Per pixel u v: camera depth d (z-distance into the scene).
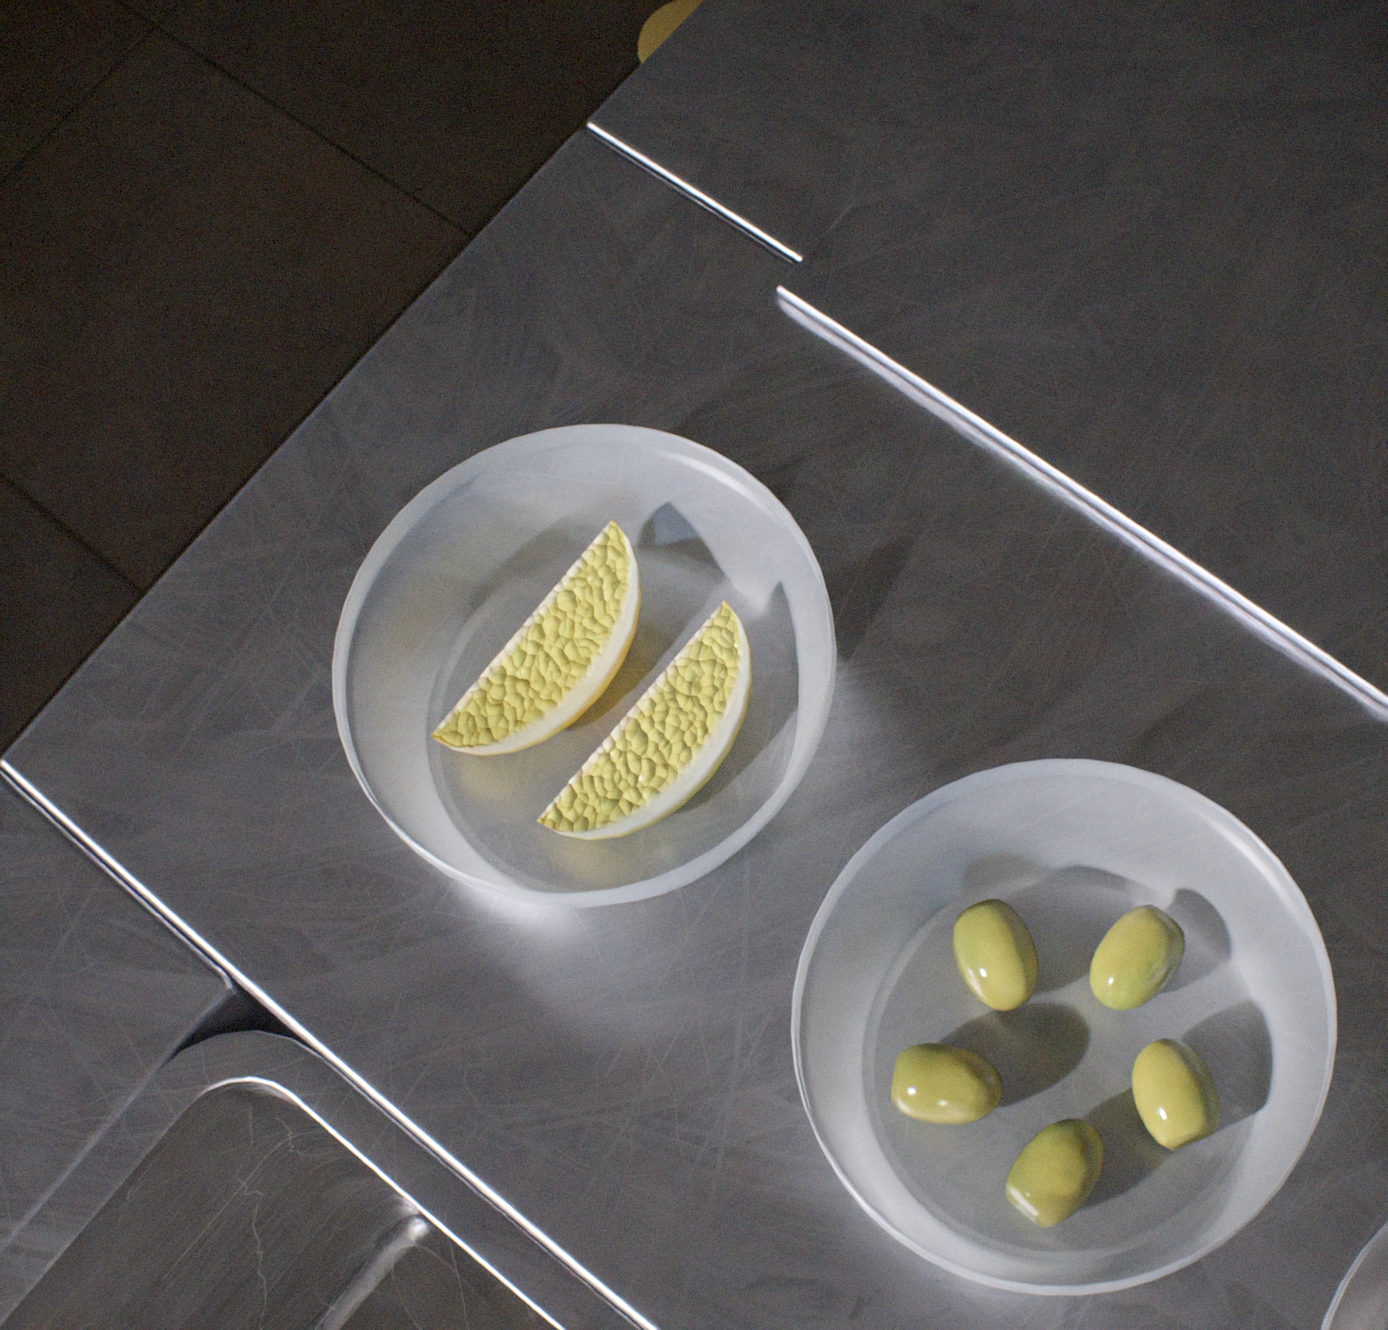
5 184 1.766
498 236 0.644
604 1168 0.551
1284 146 0.615
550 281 0.637
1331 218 0.605
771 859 0.572
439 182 1.709
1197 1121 0.517
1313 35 0.626
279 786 0.596
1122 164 0.619
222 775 0.599
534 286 0.637
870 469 0.604
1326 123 0.616
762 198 0.637
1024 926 0.541
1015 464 0.599
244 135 1.749
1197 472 0.585
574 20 1.745
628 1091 0.556
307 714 0.602
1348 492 0.578
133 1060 0.575
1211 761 0.565
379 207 1.709
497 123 1.721
